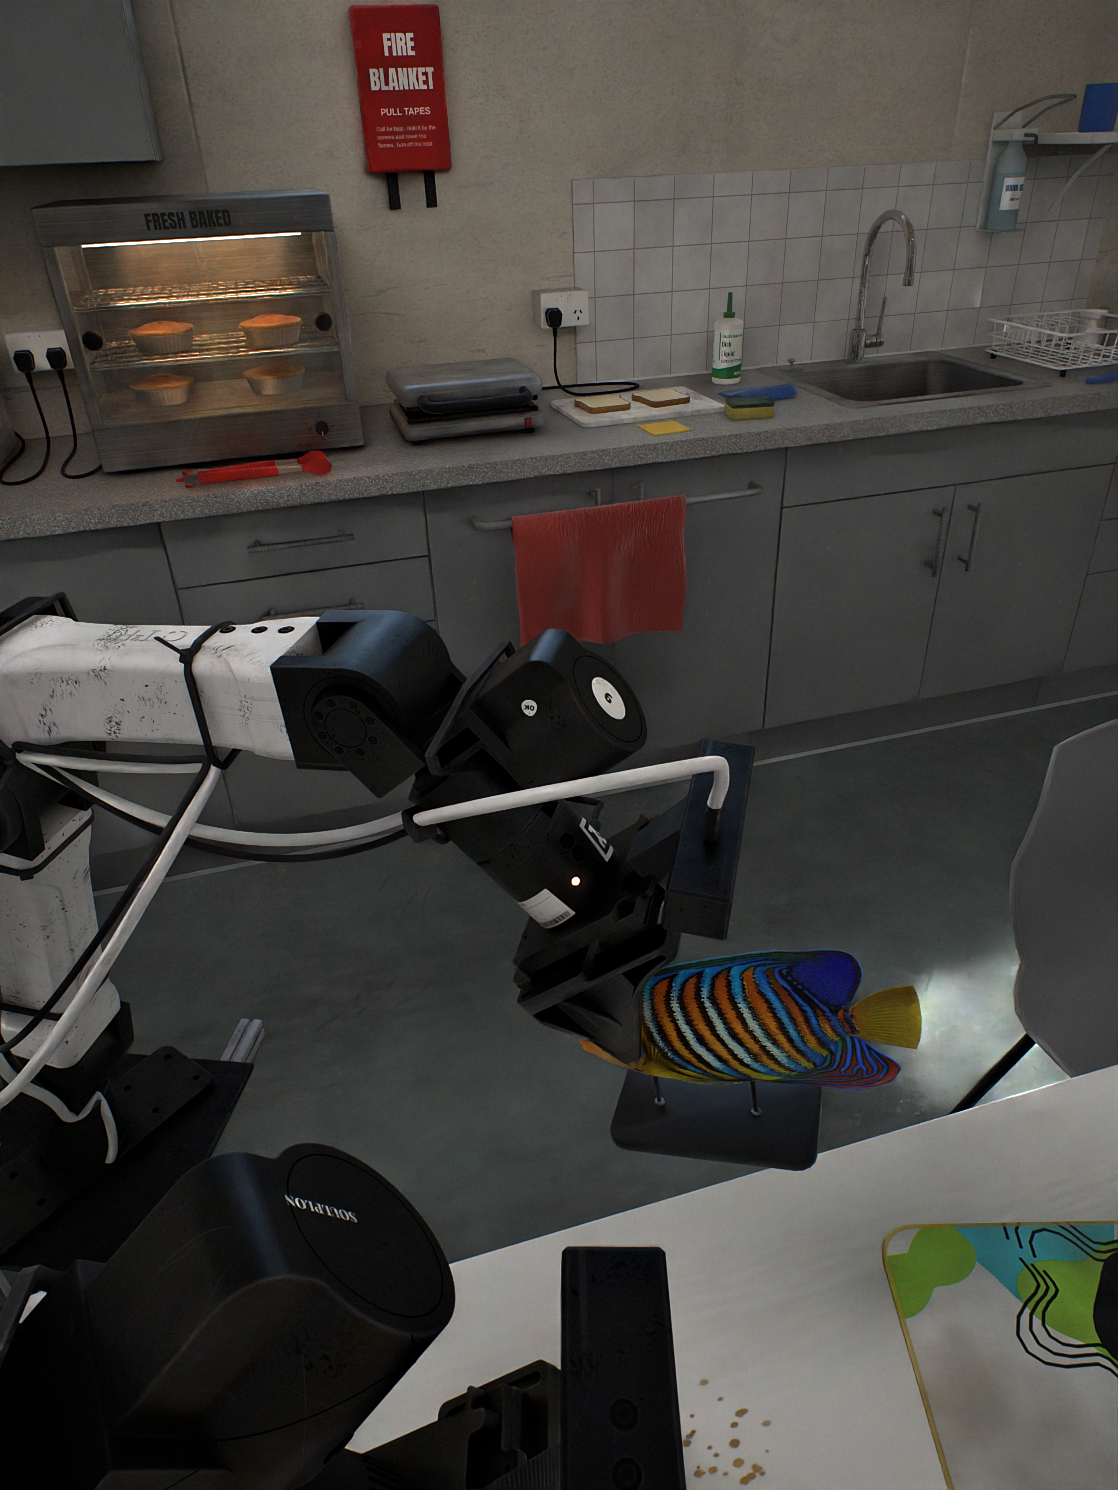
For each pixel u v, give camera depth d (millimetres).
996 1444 616
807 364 2592
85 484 1873
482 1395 295
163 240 1735
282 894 2235
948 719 2744
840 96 2325
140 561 1856
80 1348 214
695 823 476
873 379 2575
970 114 2431
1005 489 2335
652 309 2437
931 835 2340
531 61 2115
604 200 2283
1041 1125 813
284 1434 213
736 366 2409
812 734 2629
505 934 2097
